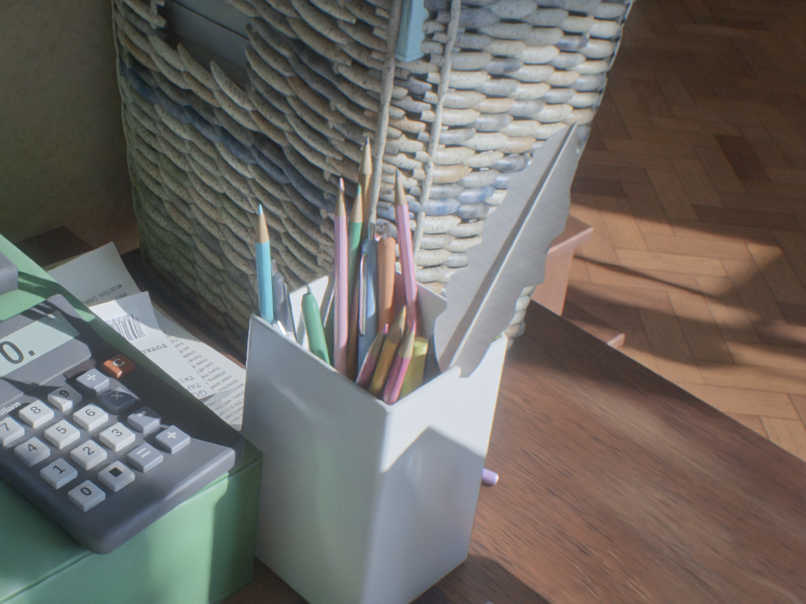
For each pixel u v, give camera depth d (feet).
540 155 1.978
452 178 2.582
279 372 2.162
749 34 12.577
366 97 2.468
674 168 10.067
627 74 11.578
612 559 2.612
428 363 2.133
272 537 2.300
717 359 7.927
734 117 10.930
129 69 3.061
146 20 2.938
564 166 1.972
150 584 2.109
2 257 2.554
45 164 3.288
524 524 2.684
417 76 2.569
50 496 1.996
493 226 2.022
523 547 2.627
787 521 2.737
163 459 2.081
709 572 2.597
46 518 2.022
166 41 2.927
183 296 3.190
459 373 2.092
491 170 2.689
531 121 2.704
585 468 2.845
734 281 8.705
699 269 8.811
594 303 8.380
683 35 12.457
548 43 2.587
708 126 10.751
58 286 2.573
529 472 2.823
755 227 9.349
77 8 3.170
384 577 2.173
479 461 2.264
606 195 9.632
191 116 2.895
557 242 5.899
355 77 2.462
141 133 3.090
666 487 2.807
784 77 11.722
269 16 2.574
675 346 8.019
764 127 10.795
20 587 1.900
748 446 2.941
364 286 2.291
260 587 2.303
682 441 2.943
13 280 2.538
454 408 2.125
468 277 2.051
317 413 2.115
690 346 8.029
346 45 2.448
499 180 2.717
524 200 2.001
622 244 9.037
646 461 2.876
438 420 2.101
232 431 2.150
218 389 2.744
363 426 2.038
